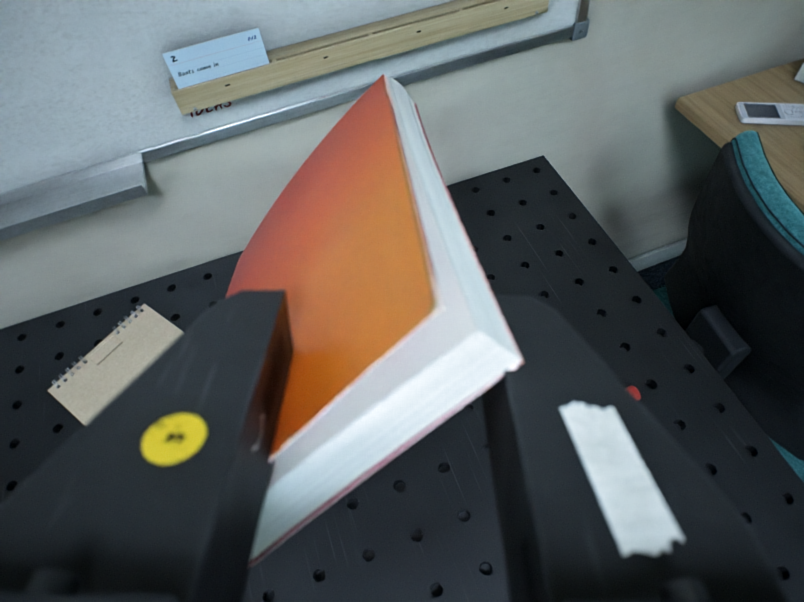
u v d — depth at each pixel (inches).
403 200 5.38
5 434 24.00
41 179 29.66
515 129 41.20
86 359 25.44
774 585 2.85
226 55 27.07
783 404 31.17
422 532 20.55
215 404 3.74
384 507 21.05
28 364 26.09
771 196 24.77
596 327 25.01
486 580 19.31
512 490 3.71
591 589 2.80
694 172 55.66
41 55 24.94
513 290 26.55
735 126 39.87
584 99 41.41
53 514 3.05
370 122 8.60
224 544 3.23
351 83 32.30
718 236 28.99
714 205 29.03
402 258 4.57
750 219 25.16
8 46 24.14
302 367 4.91
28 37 24.17
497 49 34.06
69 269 35.81
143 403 3.73
